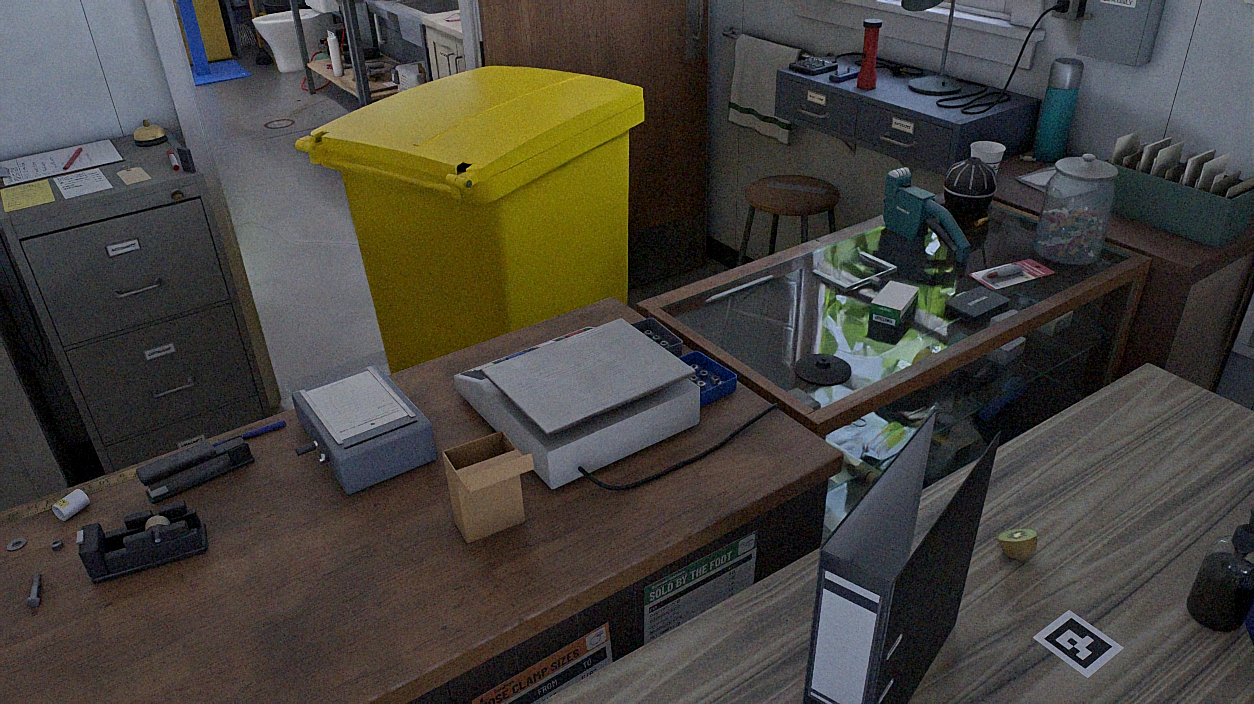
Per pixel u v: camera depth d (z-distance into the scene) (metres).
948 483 1.439
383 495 1.367
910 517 1.134
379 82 5.856
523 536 1.283
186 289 2.387
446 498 1.357
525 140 2.272
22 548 1.289
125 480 1.412
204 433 2.585
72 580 1.233
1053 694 1.102
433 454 1.424
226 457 1.420
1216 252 1.967
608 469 1.403
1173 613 1.201
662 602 1.350
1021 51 2.327
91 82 2.474
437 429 1.504
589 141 2.496
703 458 1.419
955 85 2.586
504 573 1.224
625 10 3.237
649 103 3.466
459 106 2.487
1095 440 1.519
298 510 1.343
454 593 1.196
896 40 2.864
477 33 3.050
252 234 4.460
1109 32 2.233
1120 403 1.606
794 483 1.373
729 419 1.504
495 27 3.005
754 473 1.385
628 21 3.263
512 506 1.283
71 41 2.407
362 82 5.476
